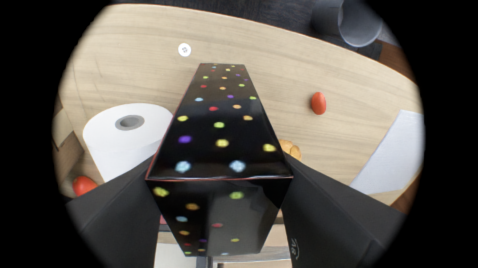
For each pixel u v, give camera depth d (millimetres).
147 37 197
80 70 208
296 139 324
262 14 901
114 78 224
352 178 428
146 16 182
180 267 566
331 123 307
